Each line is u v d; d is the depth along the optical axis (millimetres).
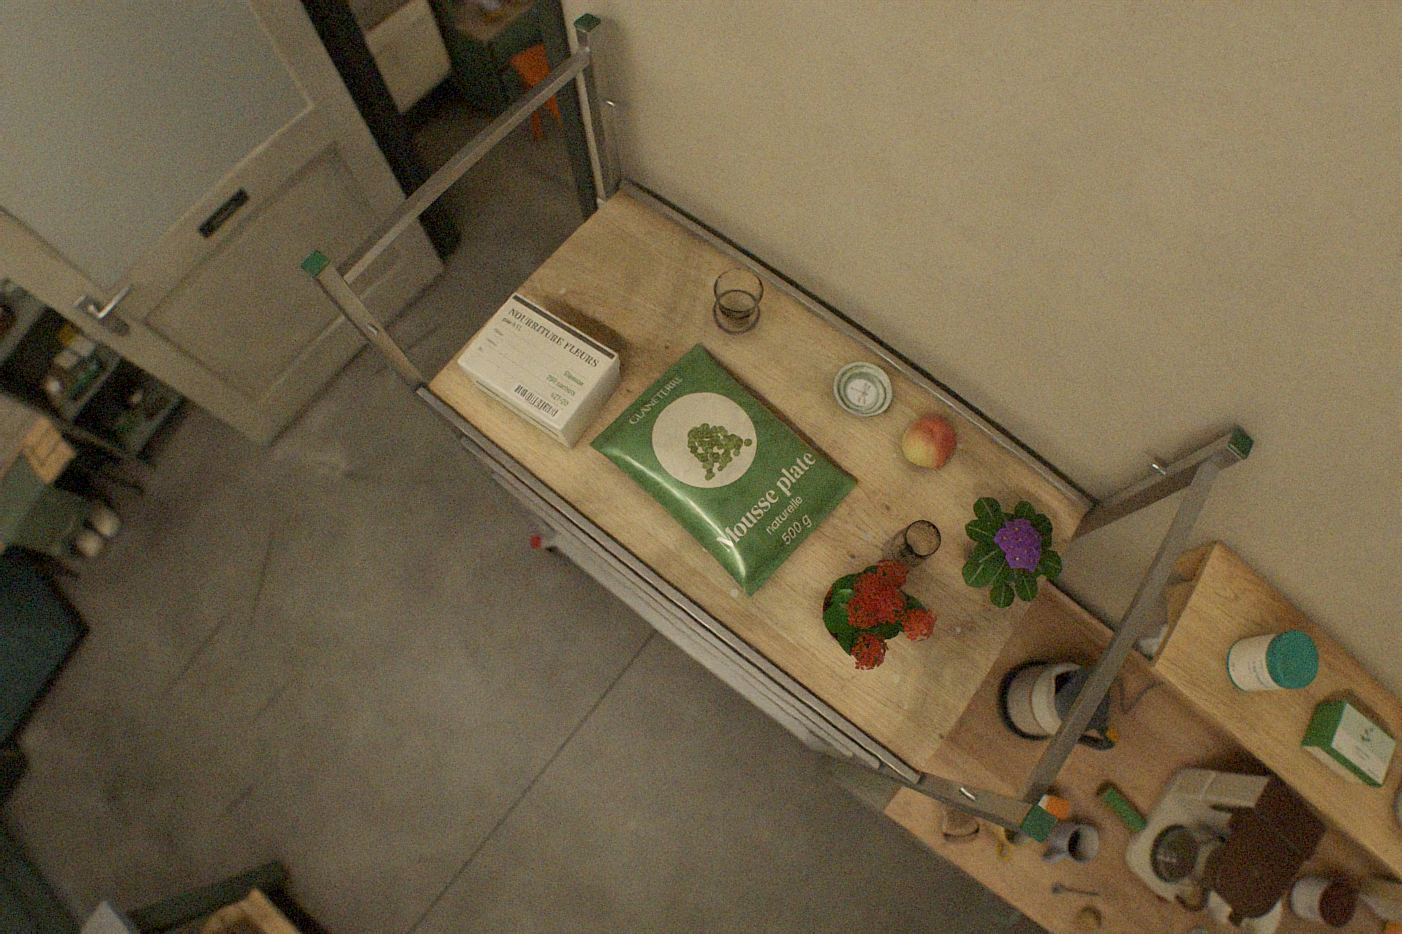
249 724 2305
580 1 966
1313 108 459
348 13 1693
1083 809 1407
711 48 895
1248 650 901
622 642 2396
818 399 1167
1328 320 596
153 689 2329
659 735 2315
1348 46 400
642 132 1170
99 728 2282
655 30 929
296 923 2122
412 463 2562
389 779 2266
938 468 1100
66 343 2025
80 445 2348
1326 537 814
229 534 2490
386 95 2008
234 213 1791
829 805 2252
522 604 2428
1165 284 723
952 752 1446
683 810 2250
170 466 2563
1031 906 1354
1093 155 660
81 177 1358
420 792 2256
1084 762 1434
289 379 2440
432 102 2940
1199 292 696
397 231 895
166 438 2595
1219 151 555
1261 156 527
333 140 1906
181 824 2200
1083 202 717
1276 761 902
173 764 2257
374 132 2070
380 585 2443
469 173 2912
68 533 2269
